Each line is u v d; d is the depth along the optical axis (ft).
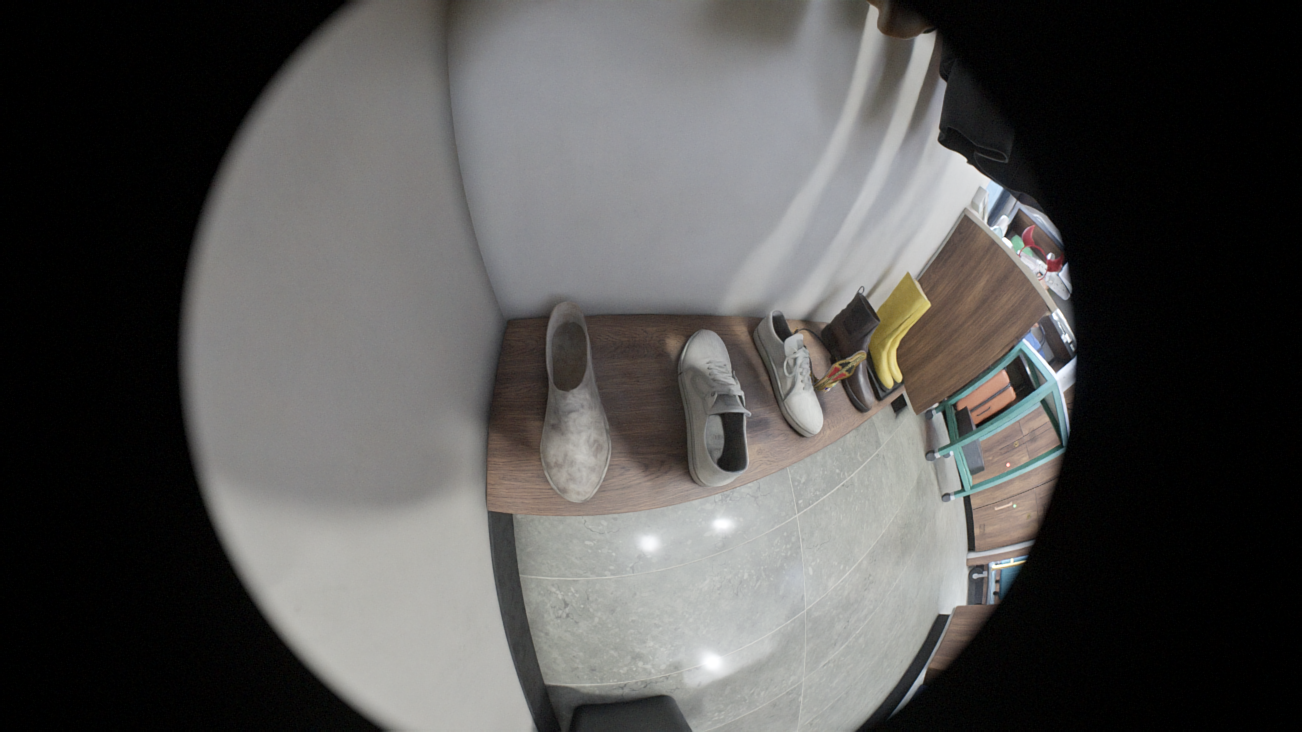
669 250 1.155
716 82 0.393
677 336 1.456
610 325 1.449
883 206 0.672
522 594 0.721
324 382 0.164
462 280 0.820
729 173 0.770
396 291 0.409
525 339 1.323
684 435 1.093
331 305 0.181
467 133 0.454
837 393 1.328
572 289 1.307
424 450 0.496
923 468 1.089
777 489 1.256
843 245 1.052
